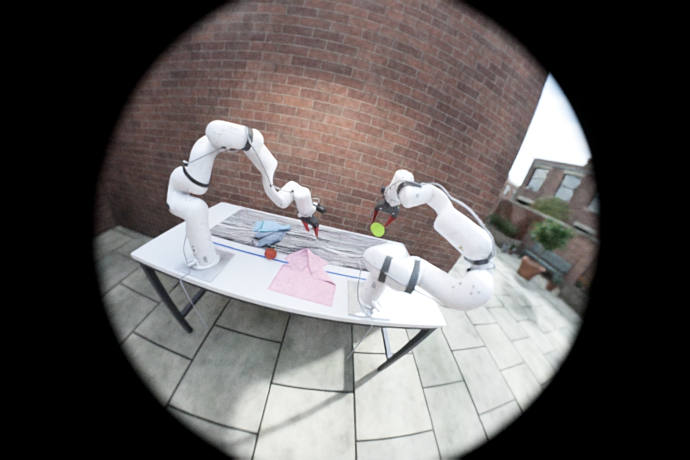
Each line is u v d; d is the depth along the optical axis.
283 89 0.849
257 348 0.962
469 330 1.515
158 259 0.512
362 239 1.197
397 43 0.709
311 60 0.767
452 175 1.129
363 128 0.985
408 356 1.170
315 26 0.659
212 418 0.511
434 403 0.837
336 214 1.298
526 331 1.574
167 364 0.623
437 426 0.692
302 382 0.852
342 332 1.269
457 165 1.089
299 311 0.571
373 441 0.610
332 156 1.077
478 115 0.896
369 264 0.478
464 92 0.829
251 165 1.089
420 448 0.574
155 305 0.881
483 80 0.770
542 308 2.137
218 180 1.131
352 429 0.659
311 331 1.208
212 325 0.975
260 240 0.857
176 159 1.016
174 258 0.554
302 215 0.726
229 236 0.810
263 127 0.963
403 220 1.326
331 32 0.682
